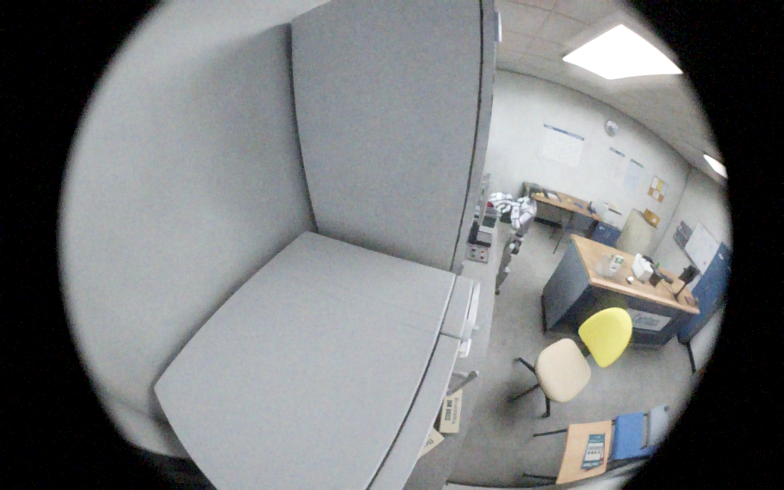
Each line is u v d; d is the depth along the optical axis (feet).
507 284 7.351
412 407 0.540
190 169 0.617
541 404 3.467
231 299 0.857
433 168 0.984
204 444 0.239
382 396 0.568
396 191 1.151
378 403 0.546
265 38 0.623
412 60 0.688
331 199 1.394
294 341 0.724
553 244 9.382
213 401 0.415
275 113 0.982
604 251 4.361
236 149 0.837
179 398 0.344
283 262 1.113
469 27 0.495
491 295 3.466
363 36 0.663
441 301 0.909
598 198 8.184
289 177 1.285
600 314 2.849
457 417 1.698
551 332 5.116
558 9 1.107
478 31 0.493
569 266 4.996
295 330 0.767
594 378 3.448
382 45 0.675
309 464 0.330
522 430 3.004
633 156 5.580
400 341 0.751
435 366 0.664
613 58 1.403
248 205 1.031
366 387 0.594
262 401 0.488
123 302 0.306
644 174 5.513
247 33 0.506
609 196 7.815
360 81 0.832
